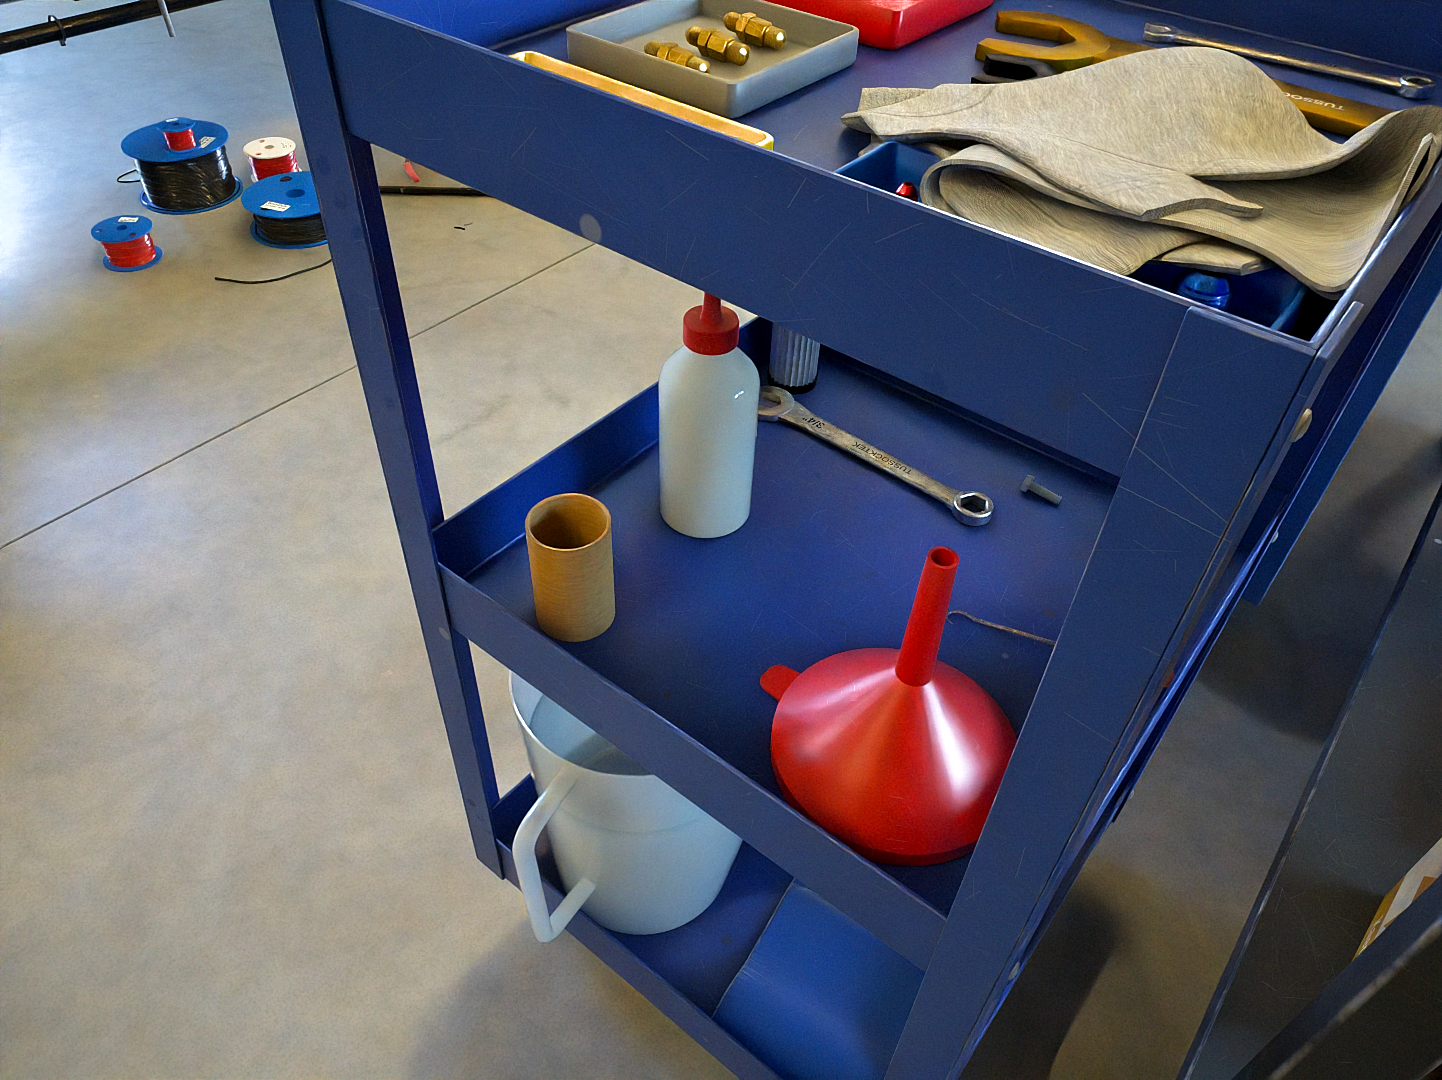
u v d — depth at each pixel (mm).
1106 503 816
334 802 1125
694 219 363
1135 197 351
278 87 2584
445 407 1648
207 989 976
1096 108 445
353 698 1227
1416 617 1079
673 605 720
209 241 2009
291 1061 932
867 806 575
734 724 648
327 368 1714
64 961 990
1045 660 696
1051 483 831
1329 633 1358
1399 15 562
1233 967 805
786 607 723
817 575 747
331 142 477
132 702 1212
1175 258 341
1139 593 323
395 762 1165
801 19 554
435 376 1708
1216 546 297
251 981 982
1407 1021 445
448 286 1918
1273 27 601
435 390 1680
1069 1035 972
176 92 2539
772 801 547
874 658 616
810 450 851
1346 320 265
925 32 579
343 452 1558
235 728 1190
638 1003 980
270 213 1961
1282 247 349
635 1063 941
